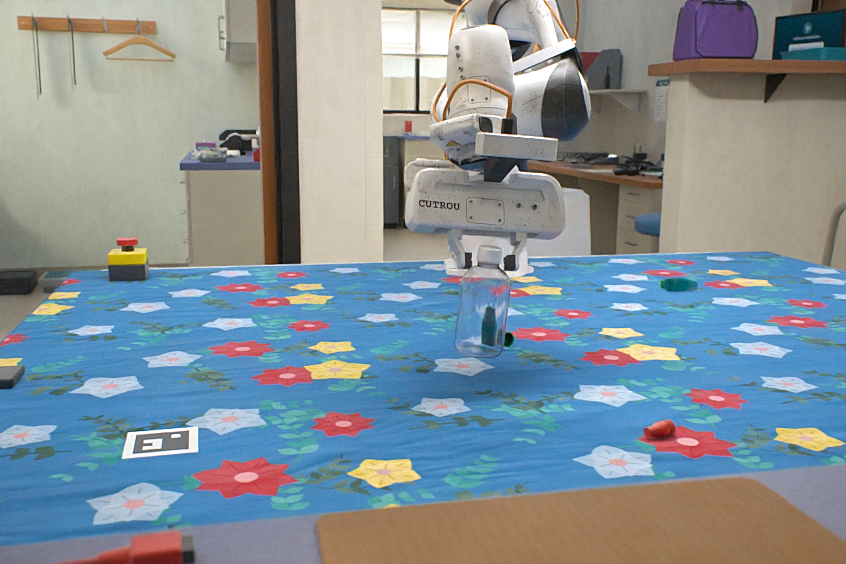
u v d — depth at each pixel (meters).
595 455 0.824
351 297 1.530
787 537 0.382
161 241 5.663
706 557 0.363
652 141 6.024
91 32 5.331
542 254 3.580
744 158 2.830
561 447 0.843
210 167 4.084
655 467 0.797
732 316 1.406
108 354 1.158
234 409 0.945
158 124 5.521
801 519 0.399
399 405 0.961
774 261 1.948
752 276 1.762
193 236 4.127
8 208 5.414
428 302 1.494
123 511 0.702
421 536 0.379
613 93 6.132
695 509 0.407
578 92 1.108
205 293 1.556
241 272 1.765
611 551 0.367
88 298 1.507
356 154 2.535
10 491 0.739
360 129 2.524
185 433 0.873
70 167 5.451
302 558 0.366
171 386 1.024
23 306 4.864
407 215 1.029
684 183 2.798
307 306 1.456
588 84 6.398
